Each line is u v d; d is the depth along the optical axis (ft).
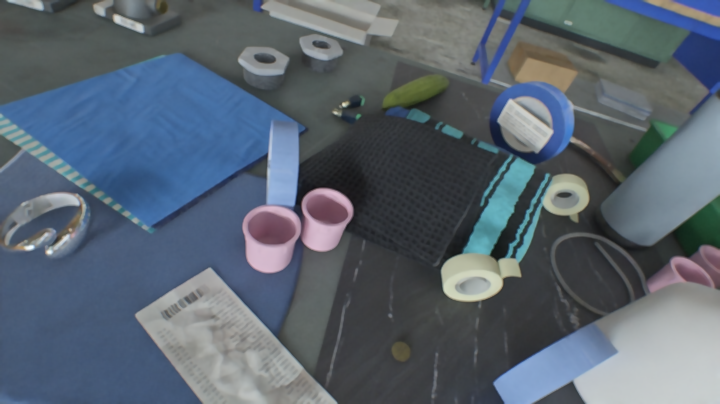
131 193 1.197
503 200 1.390
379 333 1.092
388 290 1.200
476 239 1.340
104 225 1.119
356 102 1.871
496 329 1.196
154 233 1.141
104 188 1.185
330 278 1.184
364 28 7.945
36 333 0.884
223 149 1.436
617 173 2.008
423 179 1.349
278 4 6.955
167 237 1.142
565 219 1.676
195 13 2.187
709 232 1.614
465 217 1.319
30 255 1.005
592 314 1.334
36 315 0.910
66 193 1.094
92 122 1.369
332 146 1.545
